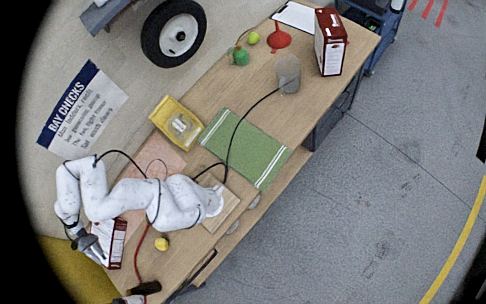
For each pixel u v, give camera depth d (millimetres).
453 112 1901
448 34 2284
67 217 573
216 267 1517
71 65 571
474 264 1314
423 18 2413
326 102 1088
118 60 755
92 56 637
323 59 1014
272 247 1694
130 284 845
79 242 579
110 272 871
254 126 1080
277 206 1812
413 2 2547
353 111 2033
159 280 853
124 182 512
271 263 1646
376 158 1854
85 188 439
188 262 882
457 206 1574
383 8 1349
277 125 1073
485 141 1740
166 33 794
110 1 460
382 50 2088
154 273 868
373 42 1198
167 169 1055
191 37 912
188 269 870
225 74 1218
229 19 1135
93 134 818
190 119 1137
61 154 687
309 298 1500
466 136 1790
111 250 830
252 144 1044
